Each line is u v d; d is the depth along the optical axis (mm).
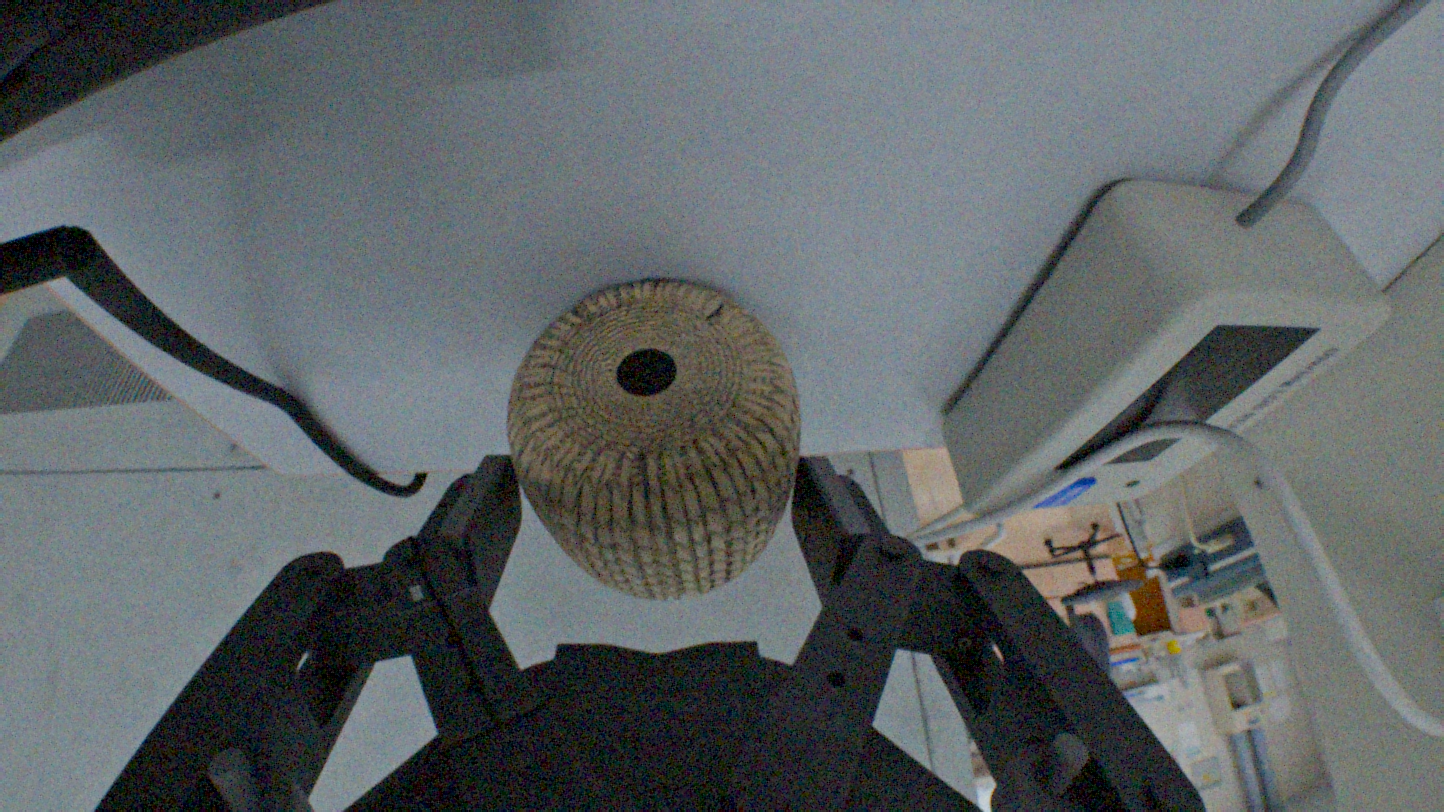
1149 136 110
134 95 84
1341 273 102
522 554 404
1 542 382
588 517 110
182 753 52
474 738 54
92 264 55
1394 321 151
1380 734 145
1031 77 100
